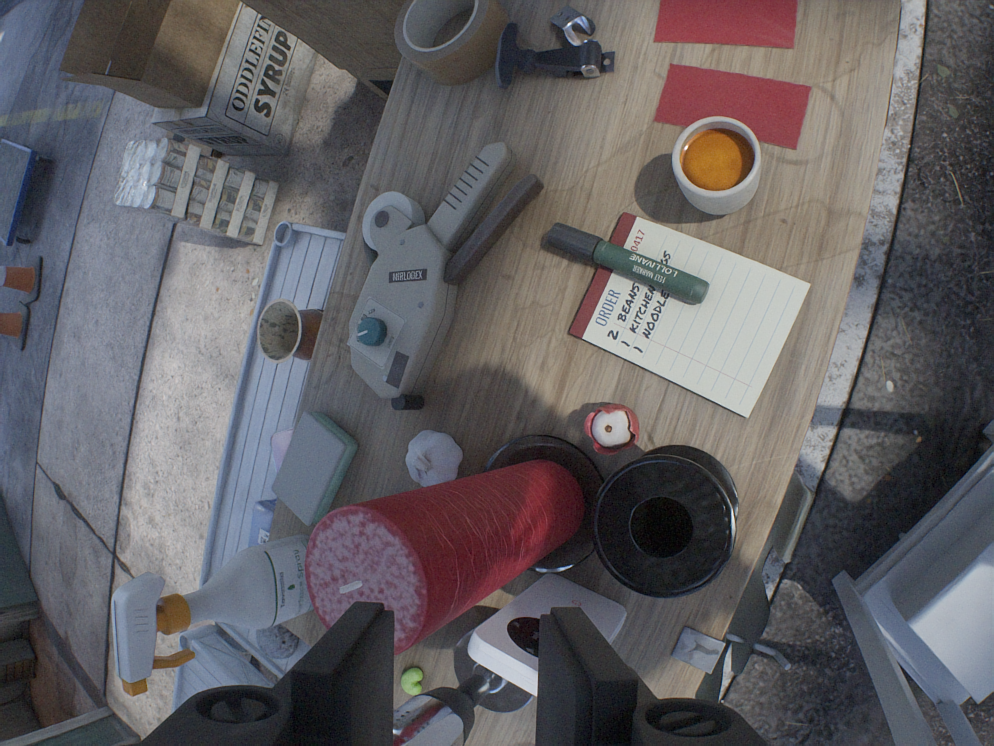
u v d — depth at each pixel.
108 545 2.178
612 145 0.425
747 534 0.363
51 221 2.706
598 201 0.430
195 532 1.836
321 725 0.057
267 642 0.875
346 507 0.242
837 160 0.340
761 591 0.443
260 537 0.888
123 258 2.196
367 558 0.234
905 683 0.489
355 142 1.544
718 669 0.481
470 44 0.447
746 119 0.372
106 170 2.370
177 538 1.894
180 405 1.904
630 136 0.418
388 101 0.542
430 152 0.512
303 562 0.524
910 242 0.868
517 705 0.400
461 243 0.476
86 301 2.368
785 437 0.354
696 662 0.370
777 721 0.930
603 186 0.428
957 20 0.797
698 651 0.370
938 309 0.841
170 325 1.964
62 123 2.784
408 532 0.229
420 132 0.520
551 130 0.452
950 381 0.826
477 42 0.450
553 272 0.446
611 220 0.424
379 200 0.501
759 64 0.367
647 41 0.412
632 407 0.410
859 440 0.906
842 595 0.799
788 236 0.358
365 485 0.530
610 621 0.371
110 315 2.225
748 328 0.364
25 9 3.799
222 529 1.053
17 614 2.546
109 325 2.225
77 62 1.292
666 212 0.403
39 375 2.653
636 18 0.417
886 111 0.322
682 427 0.391
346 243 0.558
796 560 0.948
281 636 0.882
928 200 0.849
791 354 0.355
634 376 0.410
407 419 0.510
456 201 0.458
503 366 0.464
